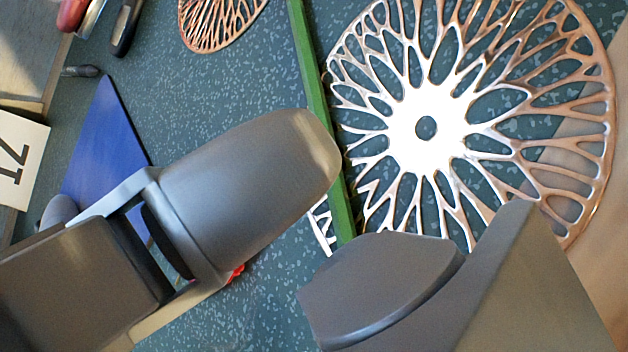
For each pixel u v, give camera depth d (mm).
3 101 519
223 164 84
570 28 124
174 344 245
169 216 83
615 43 114
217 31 262
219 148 85
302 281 184
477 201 137
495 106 138
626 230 106
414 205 152
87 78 438
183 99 280
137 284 78
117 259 77
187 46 286
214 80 257
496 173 134
